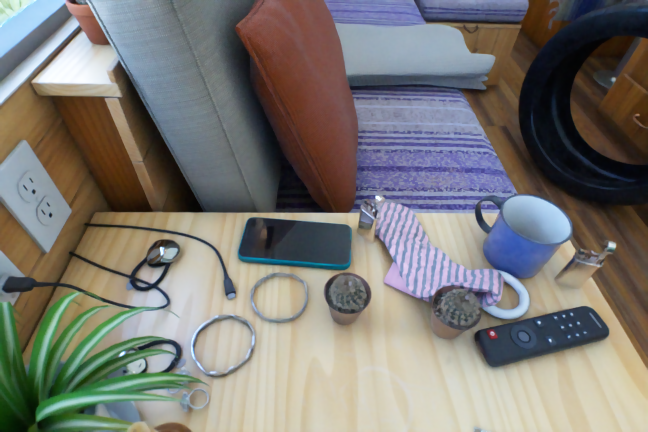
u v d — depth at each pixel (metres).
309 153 0.610
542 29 2.397
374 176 0.848
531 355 0.425
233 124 0.511
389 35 1.233
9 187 0.396
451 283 0.448
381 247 0.536
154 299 0.468
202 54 0.434
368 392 0.403
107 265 0.499
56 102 0.470
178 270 0.497
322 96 0.586
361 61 1.059
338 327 0.452
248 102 0.565
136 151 0.504
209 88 0.455
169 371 0.407
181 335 0.438
